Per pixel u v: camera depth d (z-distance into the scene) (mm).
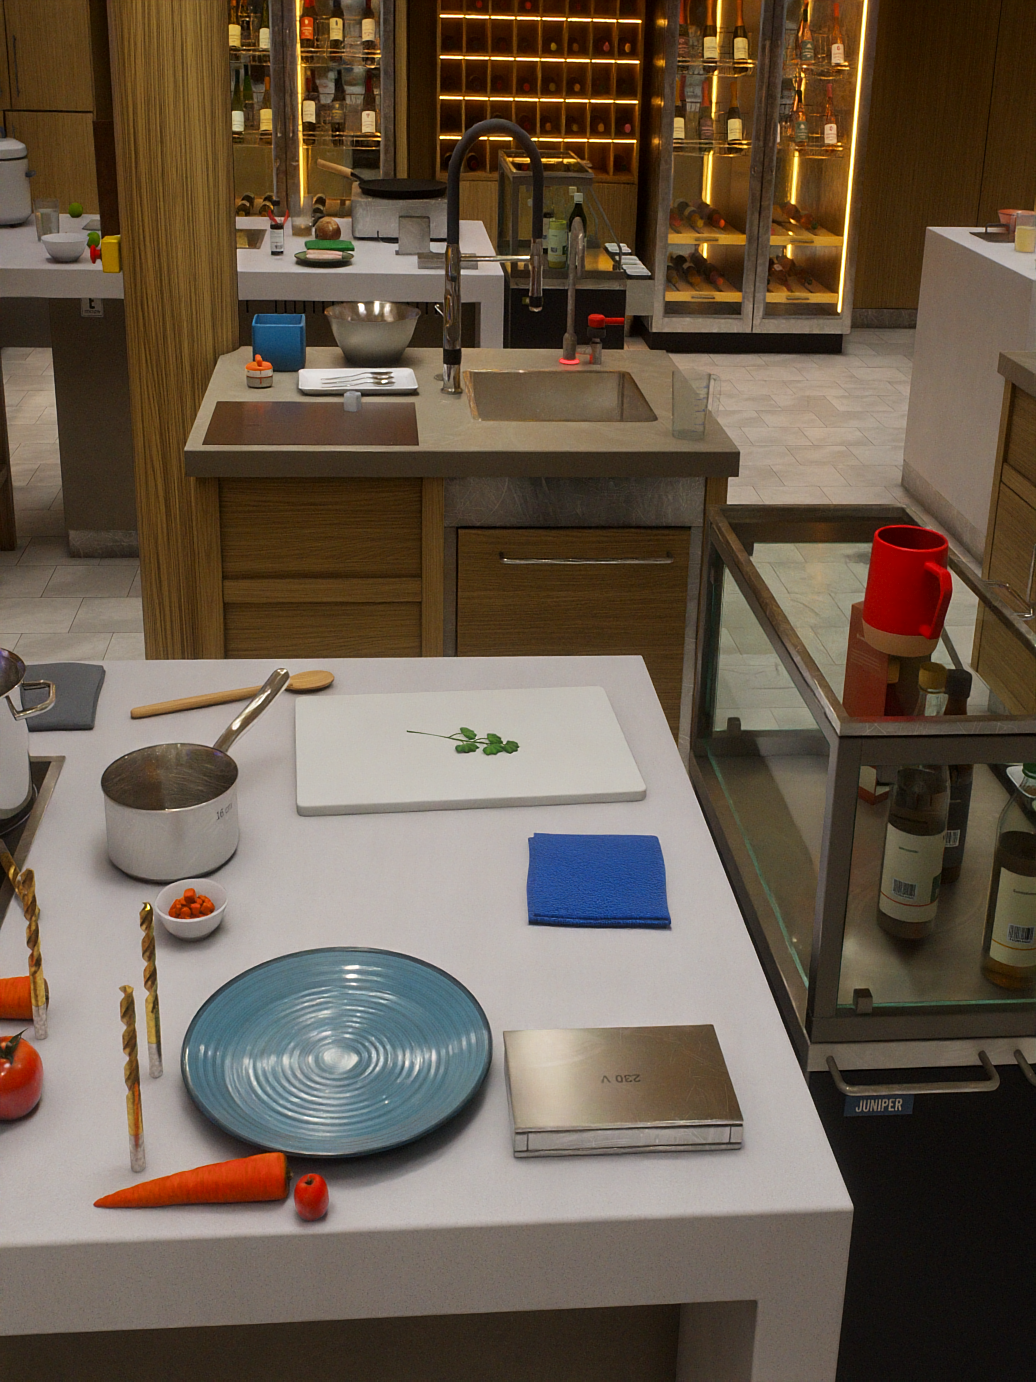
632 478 3451
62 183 8362
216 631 3466
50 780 1930
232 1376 1657
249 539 3420
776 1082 1452
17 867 1724
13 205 5660
